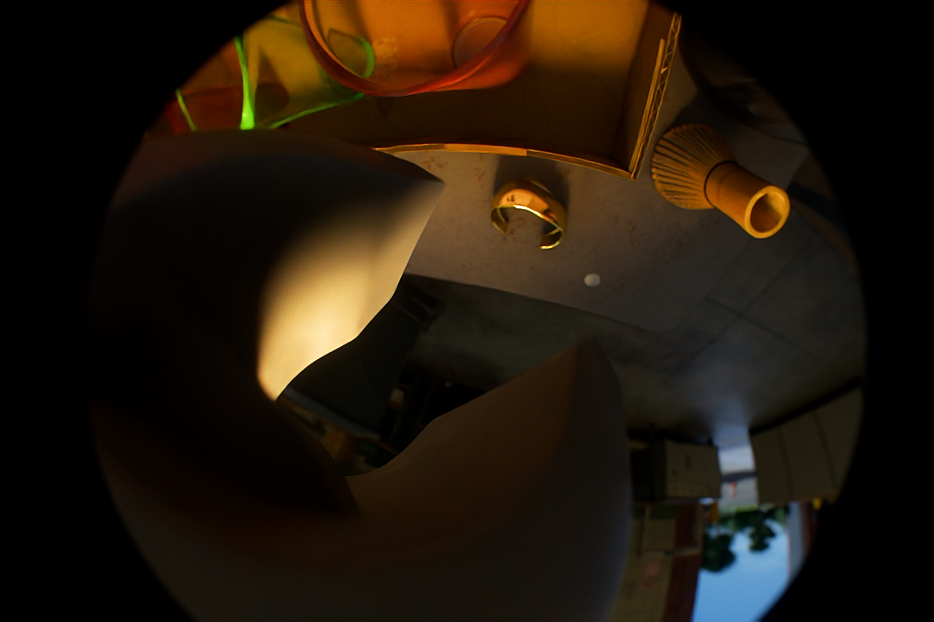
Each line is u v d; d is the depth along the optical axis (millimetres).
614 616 1317
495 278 261
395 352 1138
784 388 938
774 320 670
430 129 138
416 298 1452
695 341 1026
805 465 744
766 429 1436
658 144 101
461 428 53
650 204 140
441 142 110
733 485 3894
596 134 112
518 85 98
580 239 191
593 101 94
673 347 1128
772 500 942
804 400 902
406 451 77
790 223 356
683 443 1873
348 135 146
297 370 73
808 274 416
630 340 1211
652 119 65
